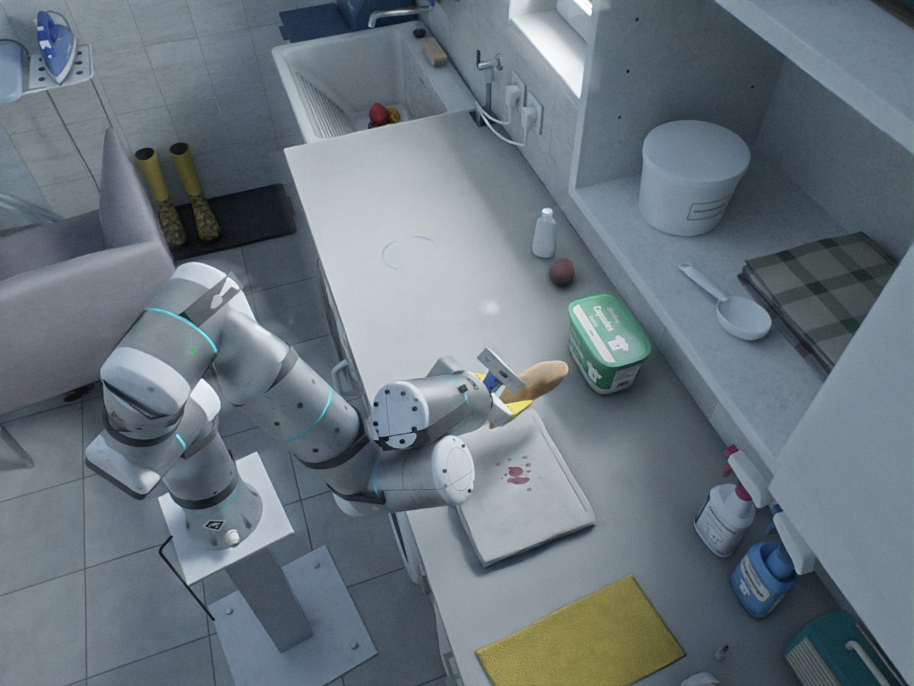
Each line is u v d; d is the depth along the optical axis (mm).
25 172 2952
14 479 2407
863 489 581
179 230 3099
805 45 555
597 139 949
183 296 865
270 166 3306
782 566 1071
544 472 1341
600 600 1209
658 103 940
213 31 2793
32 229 2498
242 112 3071
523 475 1337
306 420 955
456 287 1691
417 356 1558
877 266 841
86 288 2044
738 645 1163
